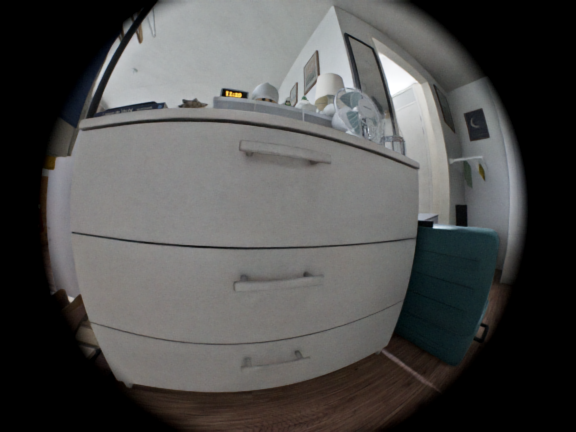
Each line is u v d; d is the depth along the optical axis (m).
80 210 0.188
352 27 0.823
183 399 0.244
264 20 1.034
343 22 0.795
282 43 1.393
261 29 1.164
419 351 0.412
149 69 1.425
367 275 0.387
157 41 1.009
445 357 0.300
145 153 0.238
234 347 0.292
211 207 0.280
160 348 0.239
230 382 0.286
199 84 2.101
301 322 0.336
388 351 0.477
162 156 0.249
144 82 1.658
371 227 0.383
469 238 0.279
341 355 0.383
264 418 0.237
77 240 0.184
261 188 0.304
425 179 1.698
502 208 0.903
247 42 1.359
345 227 0.359
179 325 0.258
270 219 0.310
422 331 0.447
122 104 1.993
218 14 0.884
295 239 0.325
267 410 0.266
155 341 0.237
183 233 0.266
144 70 1.405
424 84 1.218
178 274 0.262
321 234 0.342
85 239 0.193
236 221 0.293
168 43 1.100
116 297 0.215
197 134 0.267
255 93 0.626
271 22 1.065
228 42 1.323
